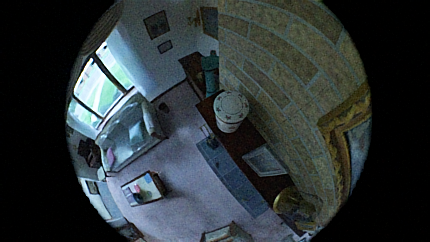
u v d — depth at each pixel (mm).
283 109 287
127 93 1615
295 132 277
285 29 124
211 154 1493
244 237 671
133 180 1141
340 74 67
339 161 89
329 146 122
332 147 113
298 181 348
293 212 291
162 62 1605
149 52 1247
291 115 265
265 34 179
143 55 1206
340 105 88
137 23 643
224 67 464
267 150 300
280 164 277
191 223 1159
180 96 2249
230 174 1368
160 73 1777
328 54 73
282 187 390
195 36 1543
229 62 402
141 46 1043
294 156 327
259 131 521
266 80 288
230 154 483
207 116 560
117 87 1288
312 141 213
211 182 1571
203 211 1315
